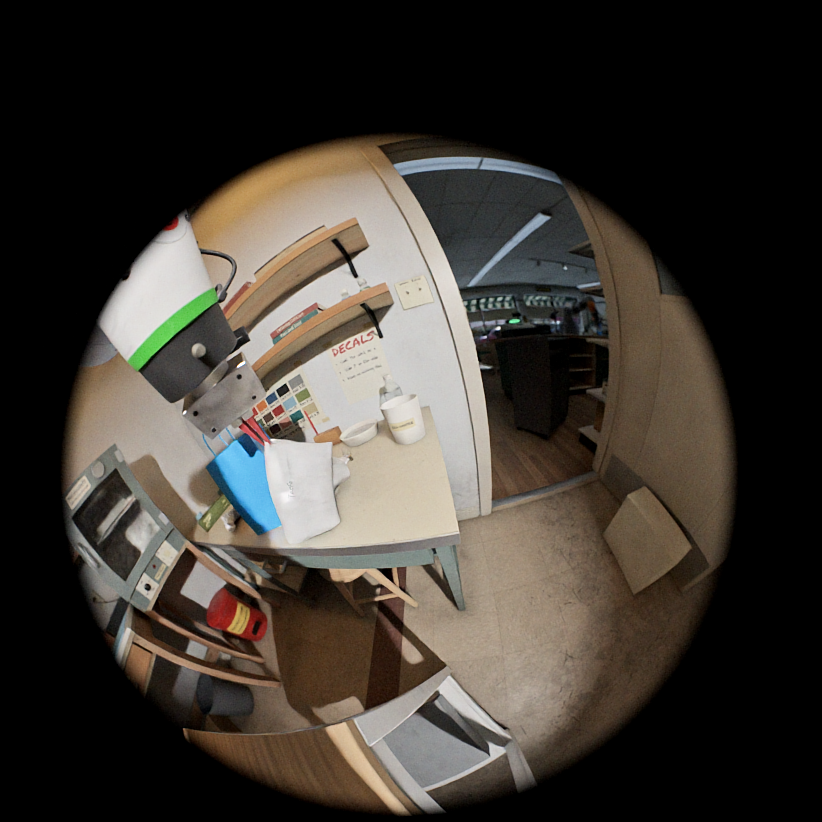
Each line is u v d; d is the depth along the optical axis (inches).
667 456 9.79
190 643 14.10
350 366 24.65
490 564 31.98
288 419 30.42
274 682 17.51
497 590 27.27
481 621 23.93
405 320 20.17
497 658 17.58
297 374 25.22
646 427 14.04
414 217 8.98
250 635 26.28
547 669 12.11
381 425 27.01
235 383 5.23
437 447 16.41
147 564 9.47
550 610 19.63
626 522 16.24
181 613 16.17
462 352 21.76
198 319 2.09
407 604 31.36
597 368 56.45
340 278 16.00
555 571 24.36
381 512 12.22
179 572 21.44
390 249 13.16
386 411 16.84
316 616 33.22
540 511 35.78
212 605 23.40
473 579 30.98
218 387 4.69
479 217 33.35
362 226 10.30
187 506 29.51
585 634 12.77
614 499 26.23
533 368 42.97
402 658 22.55
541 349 36.54
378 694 17.27
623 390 17.52
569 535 27.87
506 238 50.76
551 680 10.24
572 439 48.28
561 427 55.63
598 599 15.53
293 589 32.09
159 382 2.11
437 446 16.55
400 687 17.94
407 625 27.74
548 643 15.49
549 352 38.41
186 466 30.84
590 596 16.93
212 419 5.32
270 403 28.34
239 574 38.56
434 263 13.95
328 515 12.14
